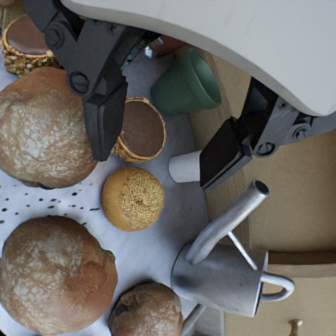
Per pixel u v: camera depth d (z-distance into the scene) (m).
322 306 0.136
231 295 0.120
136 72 0.197
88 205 0.121
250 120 0.062
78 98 0.073
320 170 0.192
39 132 0.055
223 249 0.184
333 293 0.127
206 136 0.278
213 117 0.263
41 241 0.053
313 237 0.198
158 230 0.182
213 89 0.223
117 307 0.100
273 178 0.260
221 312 0.327
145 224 0.134
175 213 0.215
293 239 0.229
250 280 0.120
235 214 0.102
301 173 0.219
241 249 0.125
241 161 0.060
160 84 0.193
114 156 0.153
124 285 0.125
